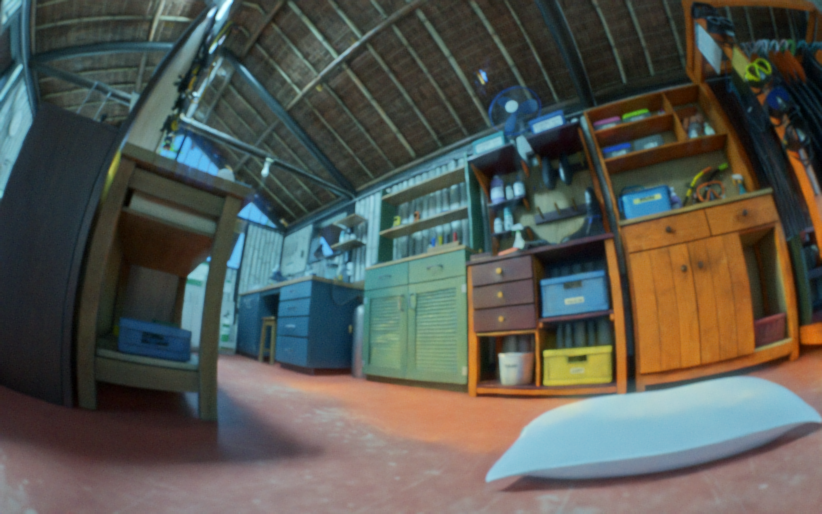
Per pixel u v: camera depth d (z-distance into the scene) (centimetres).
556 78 194.3
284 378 195.4
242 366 230.5
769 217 67.1
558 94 204.0
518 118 209.9
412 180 290.8
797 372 34.5
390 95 253.7
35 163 29.6
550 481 44.7
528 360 147.6
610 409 47.9
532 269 150.4
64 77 82.7
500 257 162.3
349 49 215.0
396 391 176.7
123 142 57.7
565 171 171.5
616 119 152.9
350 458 62.4
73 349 40.5
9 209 22.2
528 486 44.4
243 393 121.6
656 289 107.2
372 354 223.5
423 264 211.0
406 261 222.8
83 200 46.1
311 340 237.4
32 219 30.5
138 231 80.2
